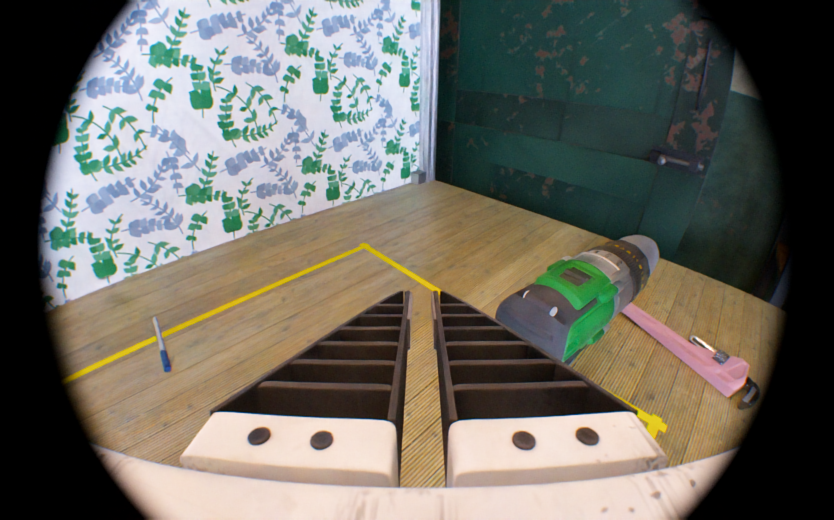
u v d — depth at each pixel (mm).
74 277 532
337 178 886
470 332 109
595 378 421
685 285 596
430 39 878
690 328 494
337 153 858
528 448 56
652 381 411
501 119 1029
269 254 691
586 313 213
